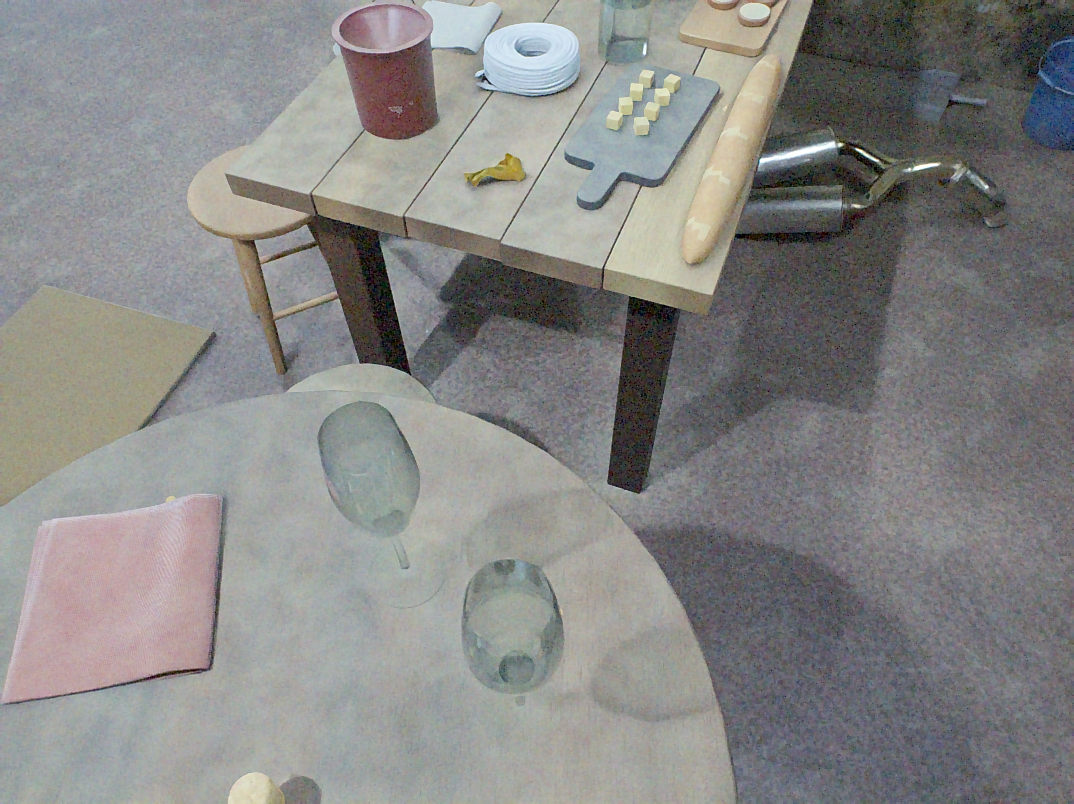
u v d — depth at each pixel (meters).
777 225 2.131
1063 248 2.196
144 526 0.678
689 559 1.645
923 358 1.964
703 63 1.400
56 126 2.601
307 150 1.260
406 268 2.180
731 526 1.690
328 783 0.559
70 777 0.564
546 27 1.371
